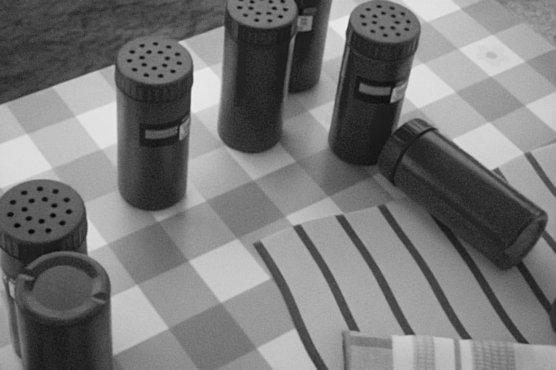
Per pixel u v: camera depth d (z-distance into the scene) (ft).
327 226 3.752
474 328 3.501
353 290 3.567
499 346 3.391
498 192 3.592
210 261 3.604
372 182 3.927
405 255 3.693
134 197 3.694
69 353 2.761
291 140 4.043
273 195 3.839
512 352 3.377
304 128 4.095
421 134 3.773
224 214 3.756
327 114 4.161
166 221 3.710
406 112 4.209
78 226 2.902
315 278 3.588
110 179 3.824
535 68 4.468
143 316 3.424
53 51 8.203
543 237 3.807
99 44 8.307
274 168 3.933
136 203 3.711
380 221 3.790
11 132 3.944
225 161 3.936
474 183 3.619
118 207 3.735
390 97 3.741
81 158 3.883
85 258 2.823
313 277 3.591
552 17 8.895
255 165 3.935
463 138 4.133
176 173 3.642
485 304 3.575
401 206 3.849
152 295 3.485
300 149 4.014
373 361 3.310
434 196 3.679
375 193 3.889
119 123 3.515
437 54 4.477
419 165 3.708
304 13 3.942
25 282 2.754
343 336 3.377
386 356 3.327
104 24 8.481
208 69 4.284
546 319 3.553
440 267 3.670
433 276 3.639
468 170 3.653
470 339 3.468
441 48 4.507
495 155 4.083
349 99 3.783
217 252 3.634
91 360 2.828
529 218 3.522
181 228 3.694
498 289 3.624
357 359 3.301
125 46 3.434
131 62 3.383
